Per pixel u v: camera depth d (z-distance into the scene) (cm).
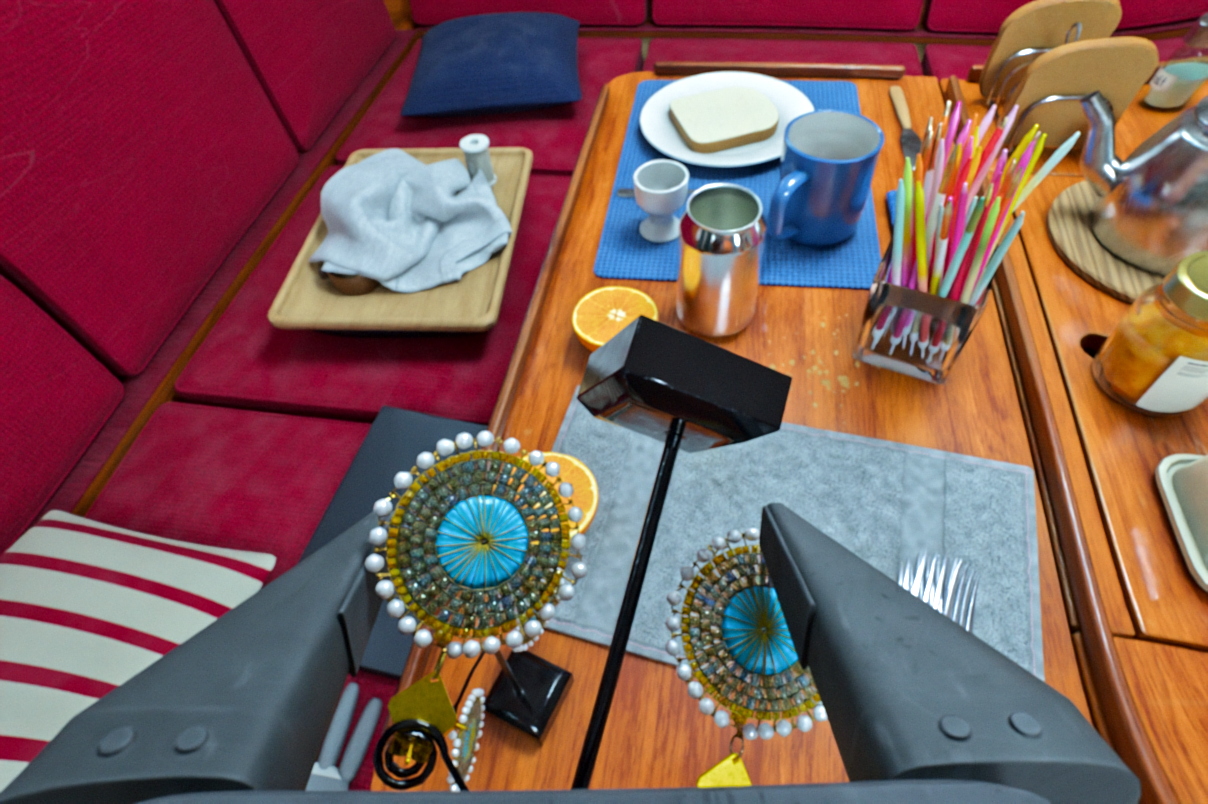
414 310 95.4
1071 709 10.7
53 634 65.6
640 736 39.3
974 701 10.8
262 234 120.0
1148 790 34.6
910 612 12.9
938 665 11.6
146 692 11.1
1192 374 45.4
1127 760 35.8
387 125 139.9
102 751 10.1
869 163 56.3
